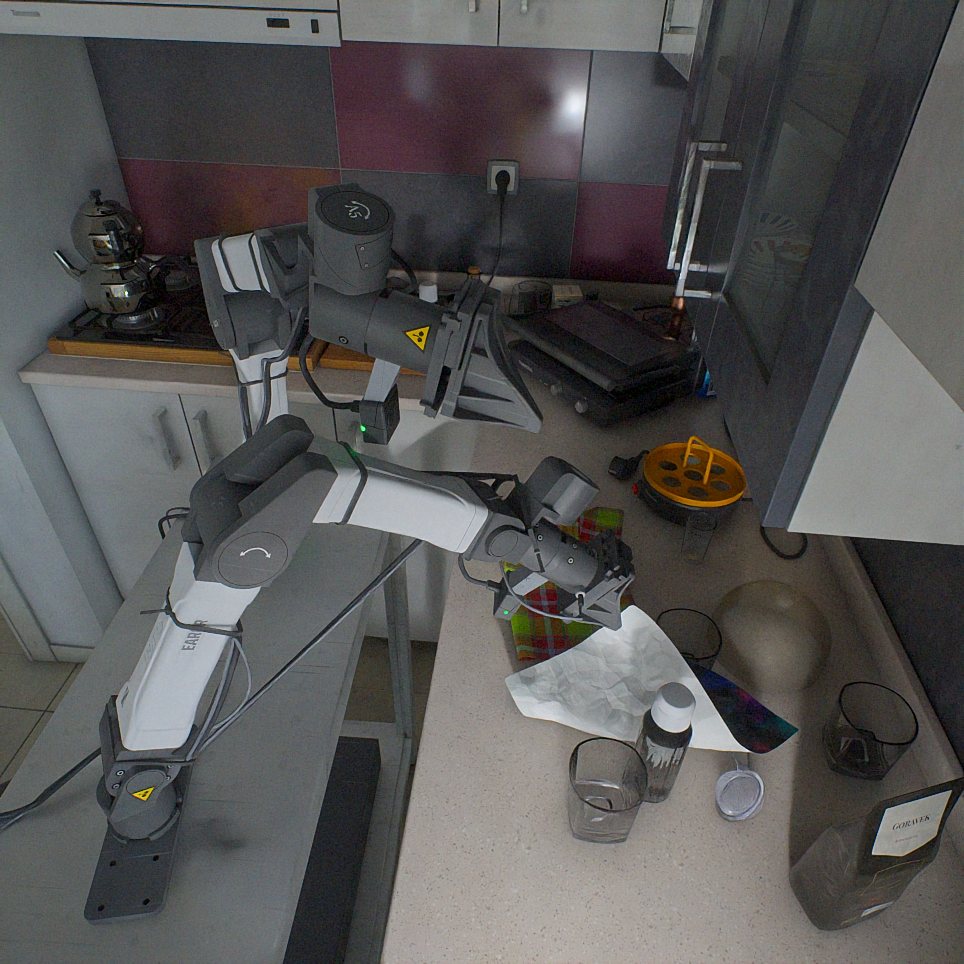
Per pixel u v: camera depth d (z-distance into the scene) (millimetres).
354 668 927
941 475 498
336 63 1621
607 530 808
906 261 359
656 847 735
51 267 1592
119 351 1548
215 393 1491
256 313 789
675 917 681
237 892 663
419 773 794
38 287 1555
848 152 439
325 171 1773
